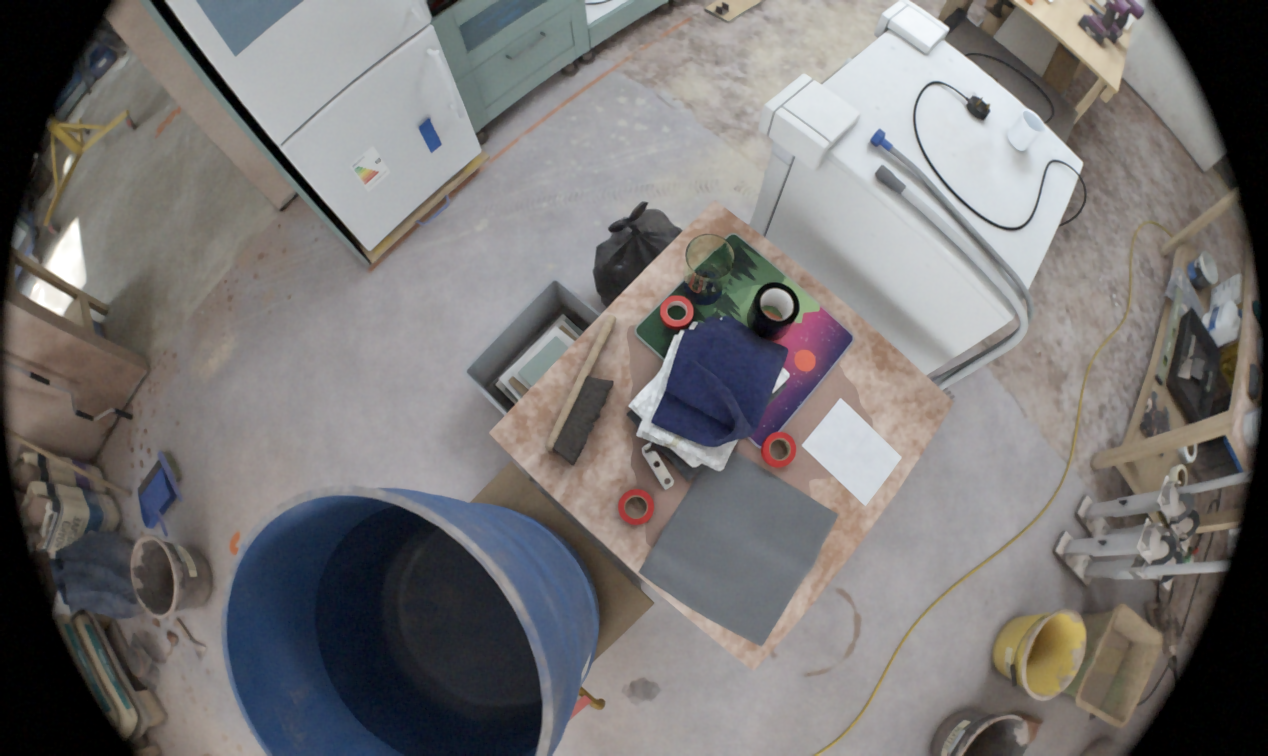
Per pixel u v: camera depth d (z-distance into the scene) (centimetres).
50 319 124.1
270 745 49.9
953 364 180.3
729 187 201.1
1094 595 151.7
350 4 104.8
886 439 104.2
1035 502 164.6
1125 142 214.2
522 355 180.3
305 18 97.7
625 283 157.8
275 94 107.1
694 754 146.9
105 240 211.9
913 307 112.0
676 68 219.2
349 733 67.9
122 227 213.1
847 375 108.1
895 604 158.3
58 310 201.4
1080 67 206.1
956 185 95.8
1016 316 184.9
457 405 180.6
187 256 203.3
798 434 105.1
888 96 102.3
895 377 107.7
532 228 198.1
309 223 203.4
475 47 160.7
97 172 230.4
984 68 137.2
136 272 203.3
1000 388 177.2
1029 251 91.7
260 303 194.0
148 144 230.4
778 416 105.9
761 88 215.4
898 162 97.2
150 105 242.4
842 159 97.3
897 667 151.9
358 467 175.3
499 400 180.2
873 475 102.2
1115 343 180.5
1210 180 211.1
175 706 144.7
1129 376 176.0
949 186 95.0
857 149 98.0
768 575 97.7
